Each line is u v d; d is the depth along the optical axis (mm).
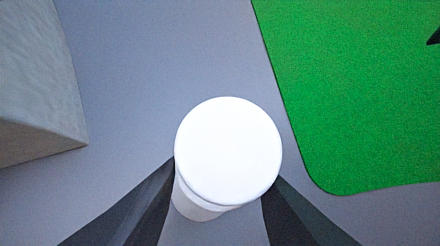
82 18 217
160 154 188
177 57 217
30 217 167
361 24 251
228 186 67
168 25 227
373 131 214
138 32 220
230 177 68
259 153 71
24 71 138
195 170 67
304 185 194
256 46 232
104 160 181
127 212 62
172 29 226
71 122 165
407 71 238
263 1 246
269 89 218
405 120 221
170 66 213
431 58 245
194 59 219
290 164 198
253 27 239
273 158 71
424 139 217
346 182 196
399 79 235
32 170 175
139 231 62
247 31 236
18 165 175
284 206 77
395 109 224
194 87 210
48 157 178
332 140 206
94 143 184
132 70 208
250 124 74
